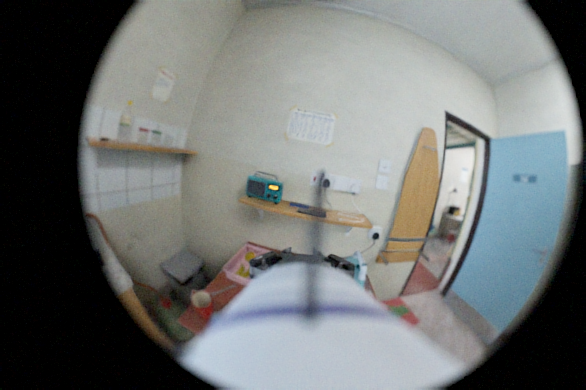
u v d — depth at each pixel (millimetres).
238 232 841
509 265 454
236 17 803
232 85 846
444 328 549
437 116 940
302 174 874
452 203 2766
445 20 667
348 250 888
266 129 862
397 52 927
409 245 871
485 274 644
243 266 549
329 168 885
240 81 850
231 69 844
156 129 511
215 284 382
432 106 938
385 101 912
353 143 895
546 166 346
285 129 870
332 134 887
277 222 861
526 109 600
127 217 292
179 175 779
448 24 690
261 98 861
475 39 663
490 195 909
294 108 874
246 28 849
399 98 919
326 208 881
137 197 387
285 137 868
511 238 546
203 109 829
